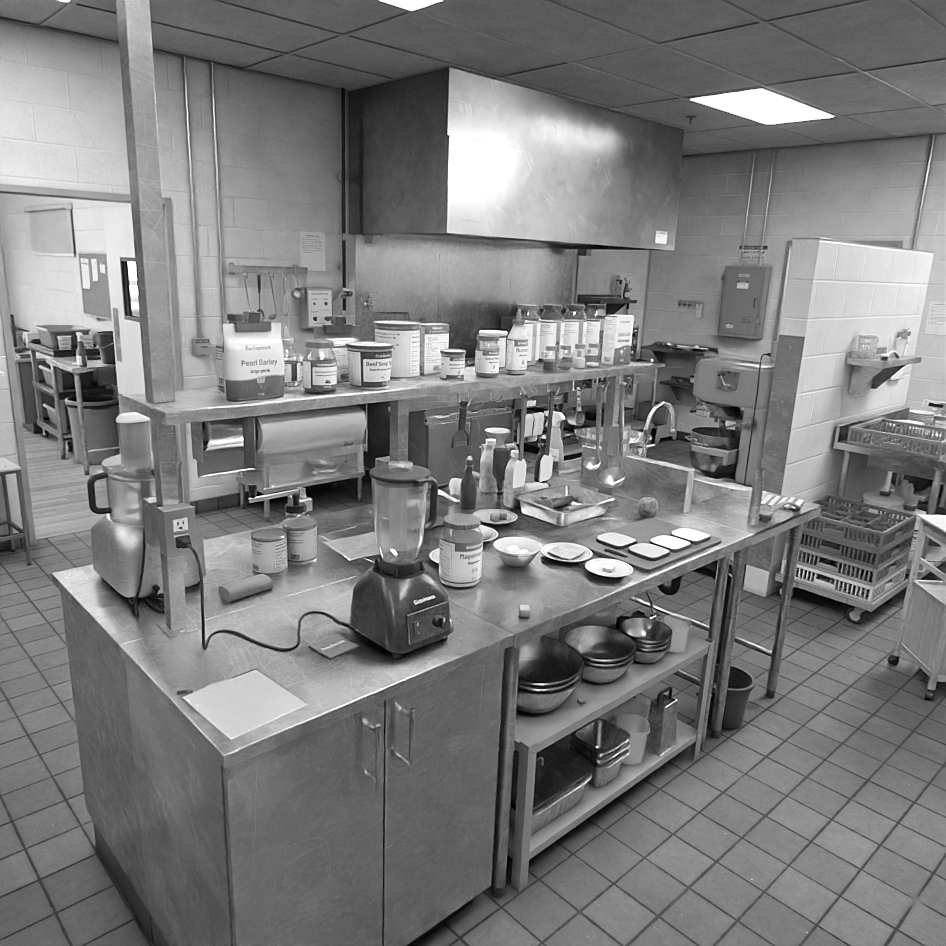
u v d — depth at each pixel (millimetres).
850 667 3663
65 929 2083
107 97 4534
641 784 2769
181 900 1788
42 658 3469
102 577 2095
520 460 2415
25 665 3404
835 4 3444
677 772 2843
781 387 4168
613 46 4212
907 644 3628
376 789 1686
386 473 1766
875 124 6018
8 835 2410
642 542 2584
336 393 1936
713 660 2866
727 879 2345
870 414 4935
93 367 6167
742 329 7703
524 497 2897
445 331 2331
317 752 1597
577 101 5629
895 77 4625
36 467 6522
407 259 6271
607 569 2325
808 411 4274
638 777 2634
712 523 2850
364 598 1825
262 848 1554
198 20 4036
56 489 5940
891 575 4174
